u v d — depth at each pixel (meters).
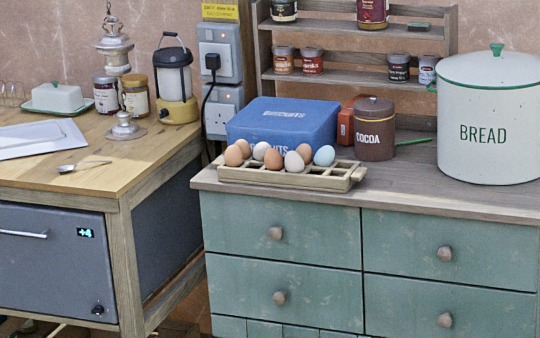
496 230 2.539
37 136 2.985
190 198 3.168
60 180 2.756
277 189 2.665
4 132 3.020
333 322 2.780
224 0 2.927
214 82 2.957
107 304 2.842
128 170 2.799
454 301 2.648
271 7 2.914
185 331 3.409
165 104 3.059
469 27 2.908
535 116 2.590
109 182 2.735
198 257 3.472
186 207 3.152
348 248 2.681
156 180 2.884
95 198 2.716
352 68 3.056
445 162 2.692
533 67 2.602
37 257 2.853
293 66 2.976
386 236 2.635
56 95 3.170
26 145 2.928
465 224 2.558
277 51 2.943
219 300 2.864
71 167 2.813
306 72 2.948
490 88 2.539
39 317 2.937
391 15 2.961
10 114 3.198
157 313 2.968
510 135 2.587
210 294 2.865
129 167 2.817
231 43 2.925
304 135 2.745
